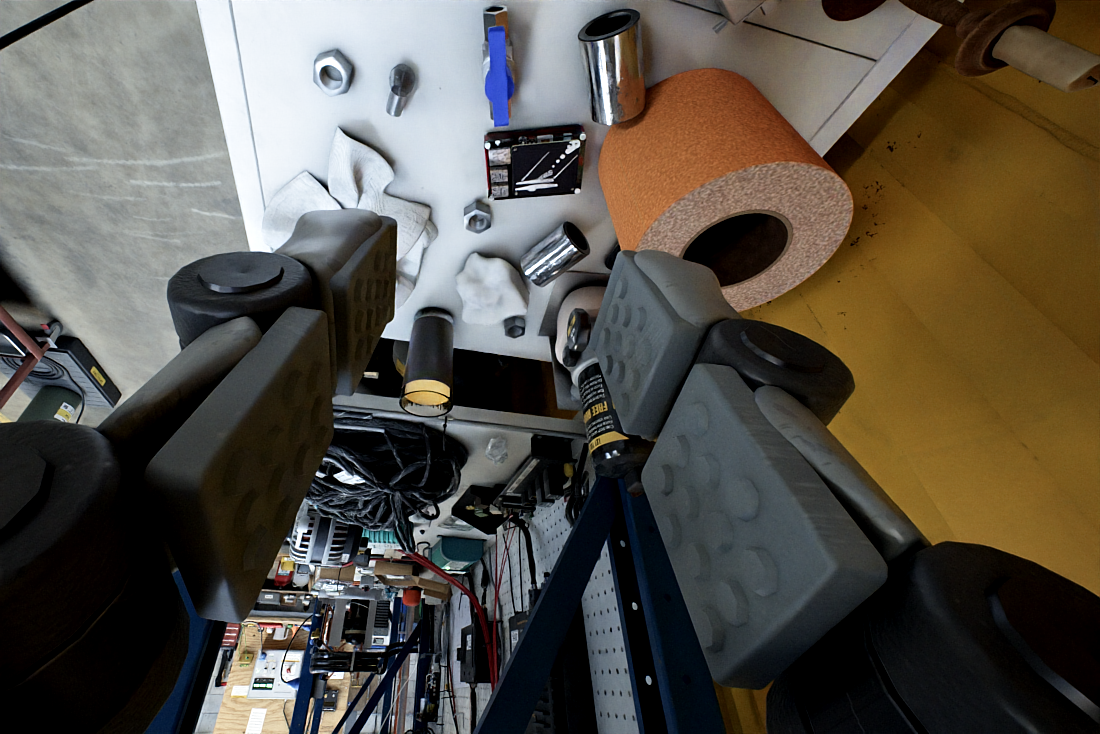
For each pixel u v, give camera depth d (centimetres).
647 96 39.1
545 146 41.5
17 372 198.6
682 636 50.0
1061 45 21.8
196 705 45.2
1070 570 32.3
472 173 46.5
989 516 36.2
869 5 33.8
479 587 147.4
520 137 41.9
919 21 35.3
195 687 46.0
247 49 37.7
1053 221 34.6
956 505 37.8
